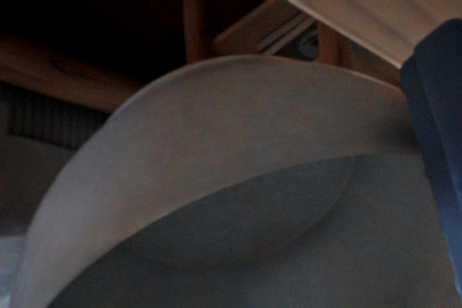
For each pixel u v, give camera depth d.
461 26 0.078
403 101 0.095
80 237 0.077
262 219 0.154
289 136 0.078
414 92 0.078
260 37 1.408
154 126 0.084
